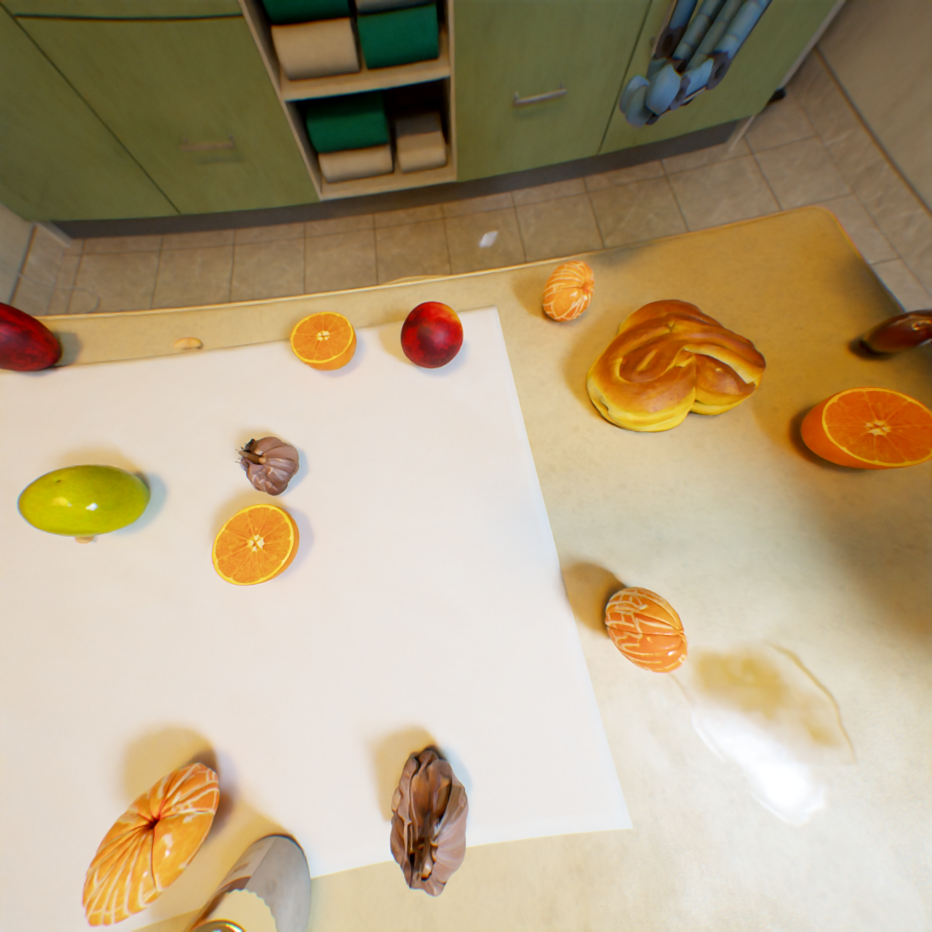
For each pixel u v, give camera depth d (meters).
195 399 0.348
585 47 1.037
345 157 1.241
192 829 0.208
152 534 0.303
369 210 1.406
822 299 0.337
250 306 0.389
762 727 0.232
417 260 1.324
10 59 1.000
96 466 0.277
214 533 0.300
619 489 0.290
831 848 0.217
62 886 0.234
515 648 0.254
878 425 0.262
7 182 1.231
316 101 1.180
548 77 1.076
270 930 0.188
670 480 0.290
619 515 0.282
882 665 0.242
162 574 0.291
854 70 1.268
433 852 0.194
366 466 0.311
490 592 0.268
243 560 0.258
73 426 0.345
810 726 0.232
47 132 1.117
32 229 1.358
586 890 0.215
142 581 0.290
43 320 0.398
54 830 0.243
